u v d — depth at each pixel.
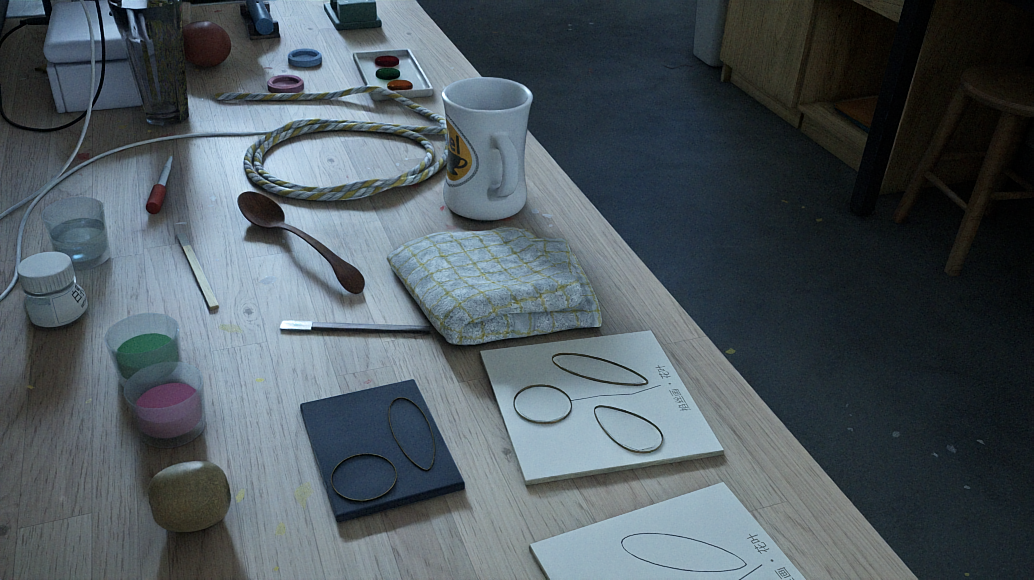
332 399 0.715
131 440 0.682
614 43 3.766
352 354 0.773
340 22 1.409
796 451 0.698
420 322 0.813
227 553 0.601
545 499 0.649
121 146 1.070
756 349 2.132
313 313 0.818
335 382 0.743
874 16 2.976
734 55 3.331
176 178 1.012
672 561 0.602
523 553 0.610
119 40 1.115
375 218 0.957
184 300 0.827
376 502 0.631
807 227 2.600
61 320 0.780
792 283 2.363
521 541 0.618
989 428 1.939
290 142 1.094
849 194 2.770
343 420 0.696
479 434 0.701
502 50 3.654
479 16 3.979
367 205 0.979
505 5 4.113
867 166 2.587
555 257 0.861
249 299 0.832
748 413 0.731
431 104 1.200
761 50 3.175
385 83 1.244
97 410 0.707
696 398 0.744
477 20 3.936
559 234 0.945
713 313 2.242
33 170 1.015
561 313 0.805
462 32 3.807
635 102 3.279
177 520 0.592
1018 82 2.318
